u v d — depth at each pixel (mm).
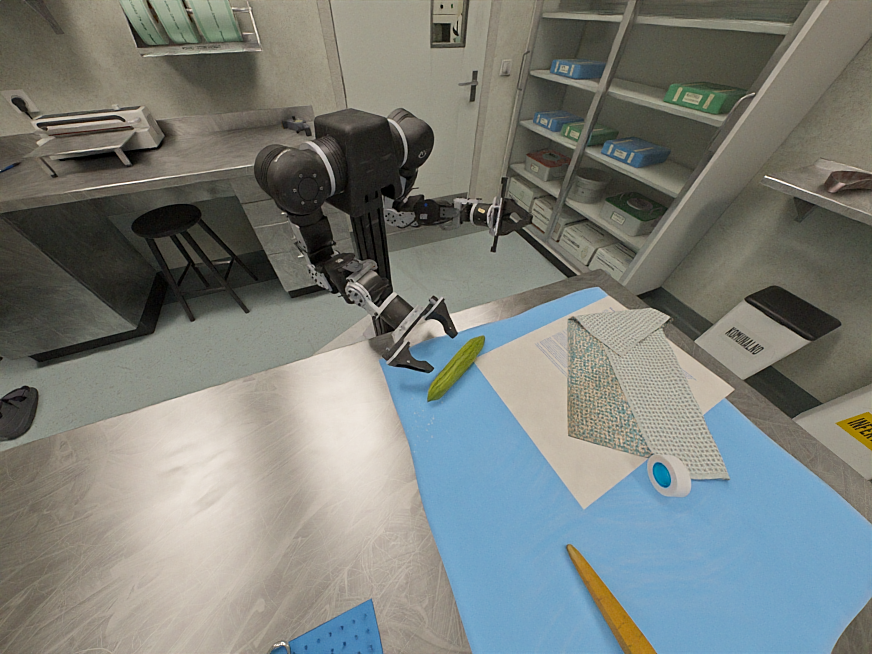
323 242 602
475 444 466
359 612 334
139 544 376
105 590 345
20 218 1156
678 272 1796
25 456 446
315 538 383
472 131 2140
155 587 348
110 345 1691
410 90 1803
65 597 340
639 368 557
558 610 337
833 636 320
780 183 1064
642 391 524
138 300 1705
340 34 1501
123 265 1667
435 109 1937
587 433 475
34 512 397
